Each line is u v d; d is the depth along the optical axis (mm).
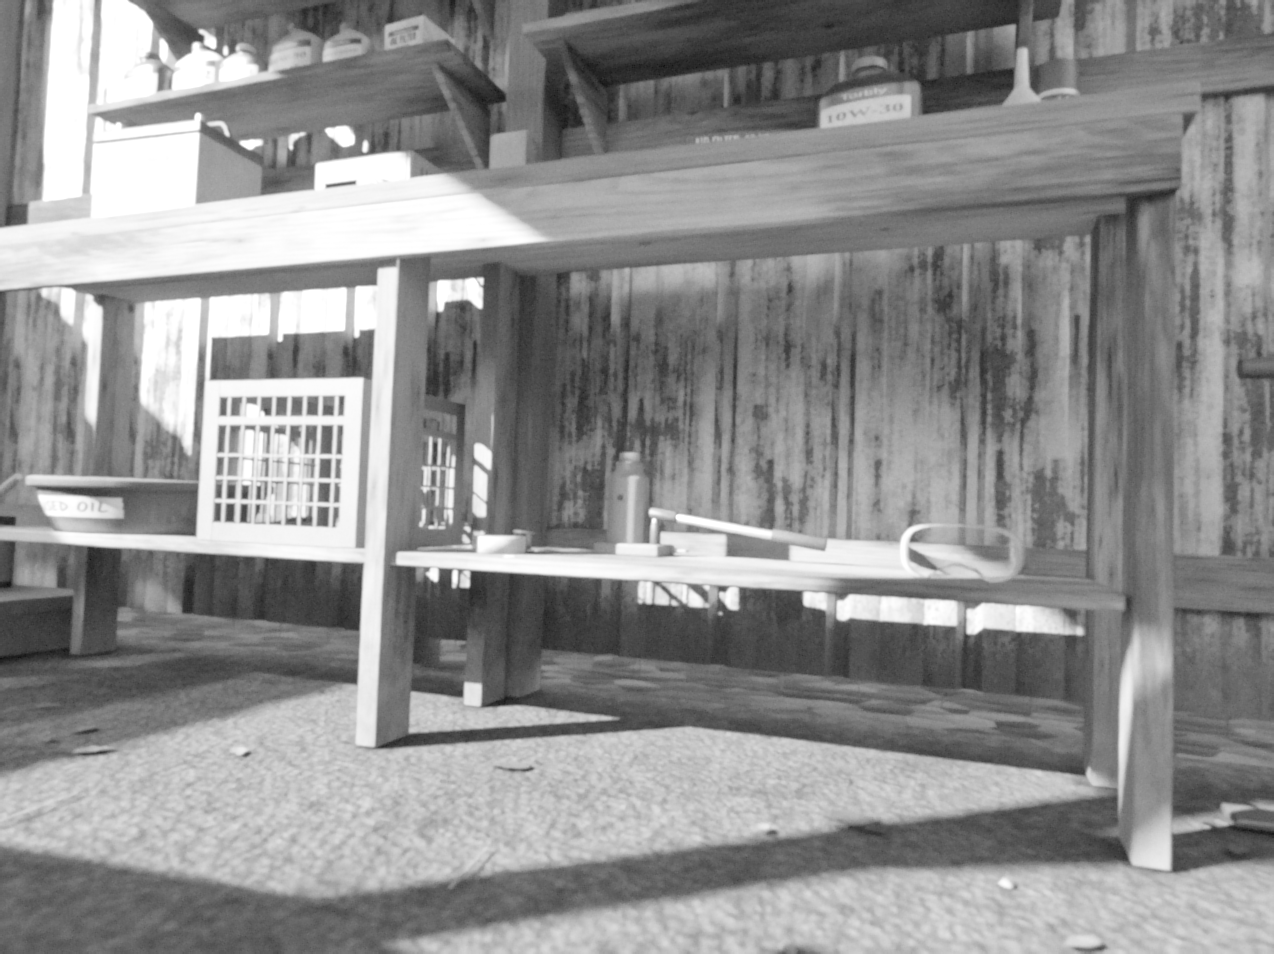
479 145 1838
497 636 1650
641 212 1179
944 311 1551
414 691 1719
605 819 1045
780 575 1121
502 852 934
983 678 1497
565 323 1816
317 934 746
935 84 1558
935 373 1551
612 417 1777
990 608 1499
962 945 766
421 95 1824
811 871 915
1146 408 970
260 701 1595
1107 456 1257
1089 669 1281
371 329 1991
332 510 1407
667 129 1737
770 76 1688
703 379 1703
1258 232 1388
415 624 1915
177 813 1018
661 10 1485
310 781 1151
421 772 1206
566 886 855
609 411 1774
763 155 1123
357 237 1345
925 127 1053
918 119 1057
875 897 858
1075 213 1275
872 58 1204
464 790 1134
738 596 1656
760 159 1125
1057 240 1492
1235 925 823
